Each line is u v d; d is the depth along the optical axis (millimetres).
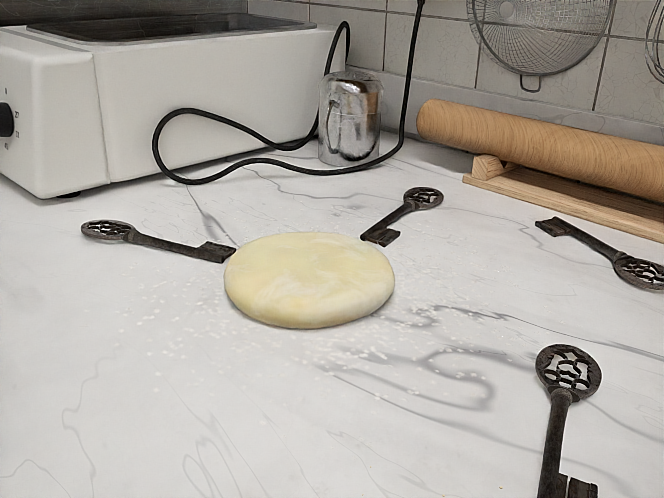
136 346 387
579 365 380
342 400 346
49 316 416
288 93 740
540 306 443
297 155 750
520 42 712
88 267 480
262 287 409
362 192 641
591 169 580
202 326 409
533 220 585
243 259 445
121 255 499
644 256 521
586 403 348
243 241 528
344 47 784
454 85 775
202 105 662
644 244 542
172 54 618
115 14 870
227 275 432
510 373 372
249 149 727
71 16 829
